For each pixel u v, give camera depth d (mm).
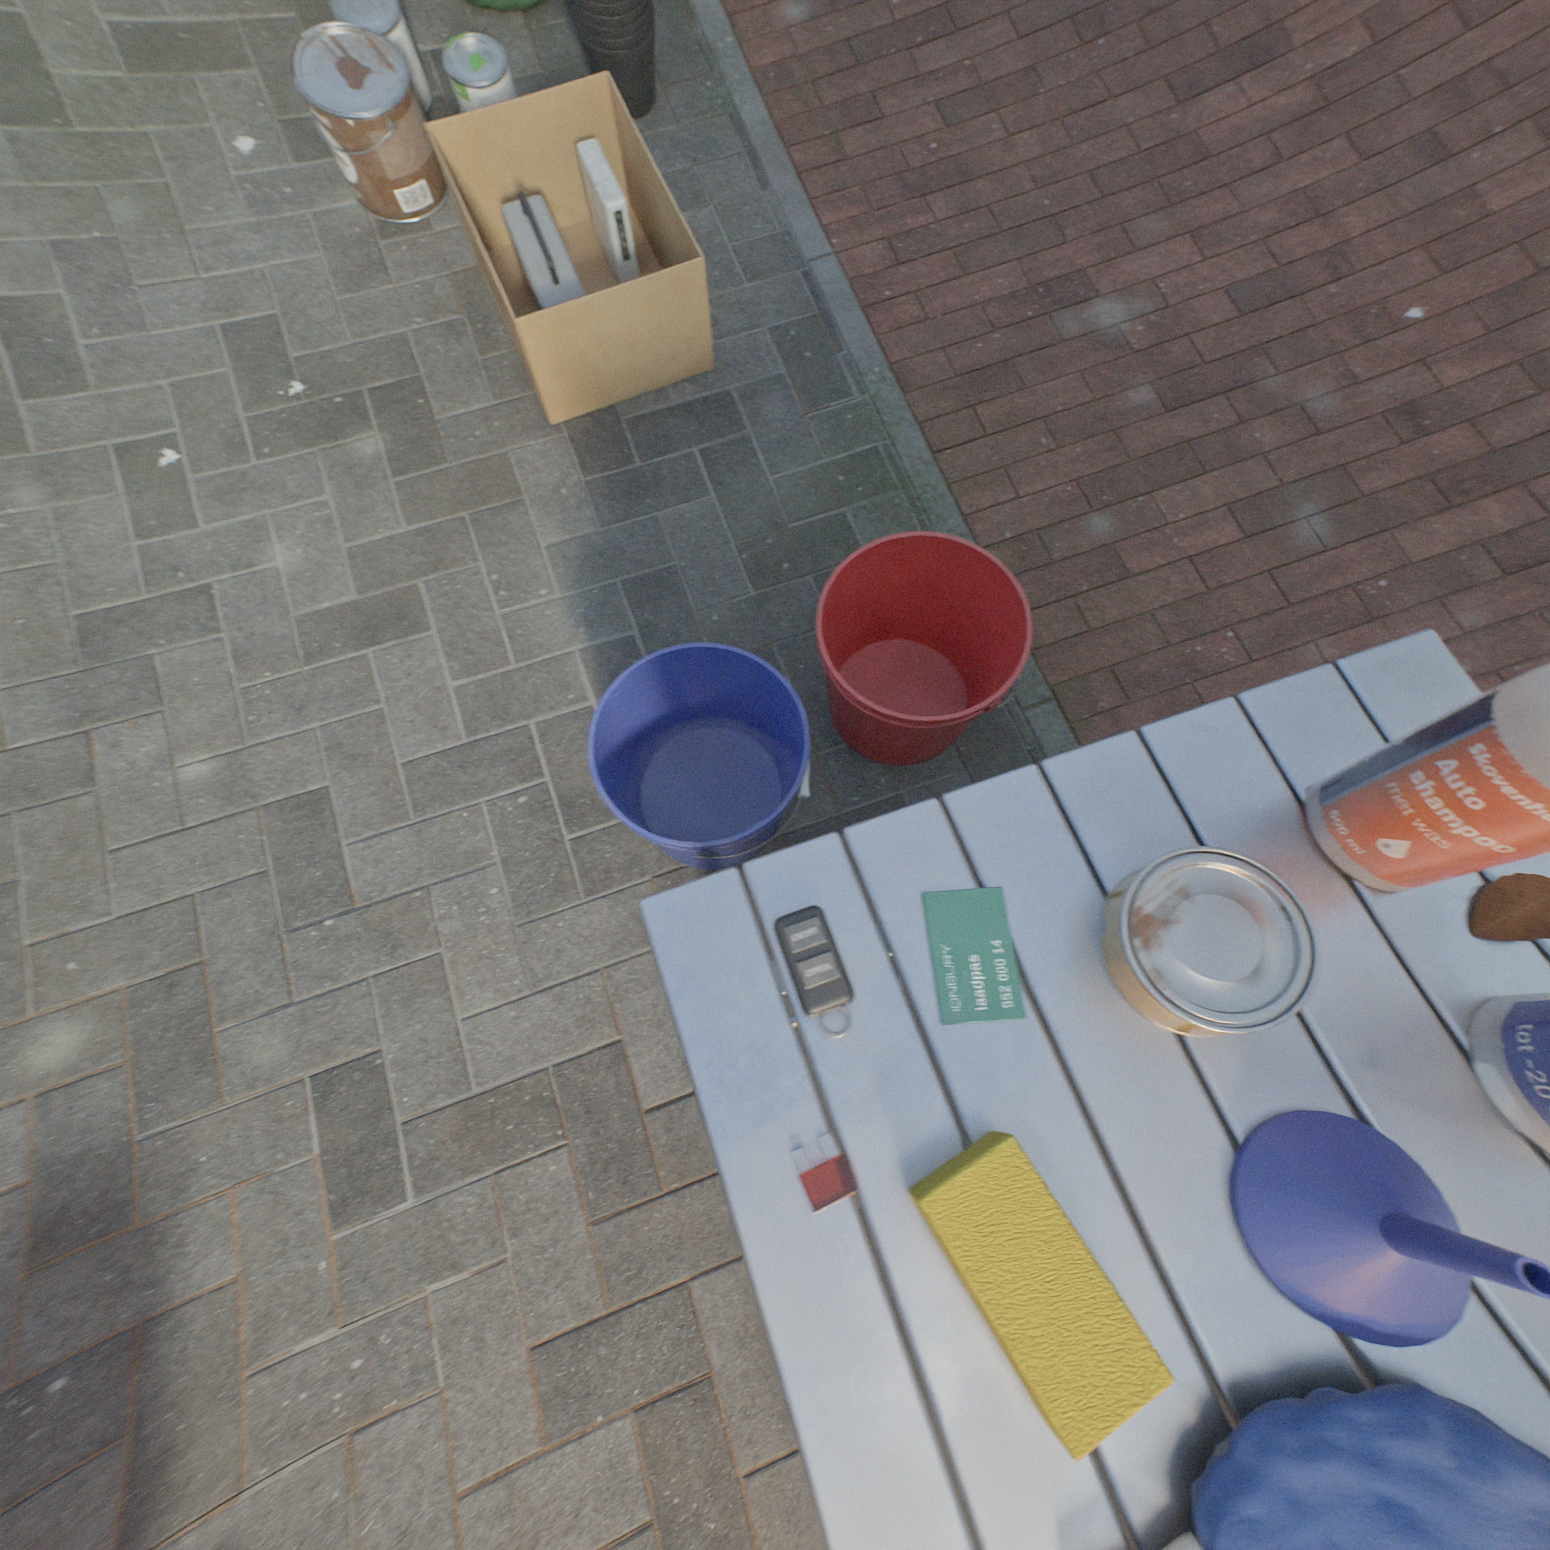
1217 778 612
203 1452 1115
